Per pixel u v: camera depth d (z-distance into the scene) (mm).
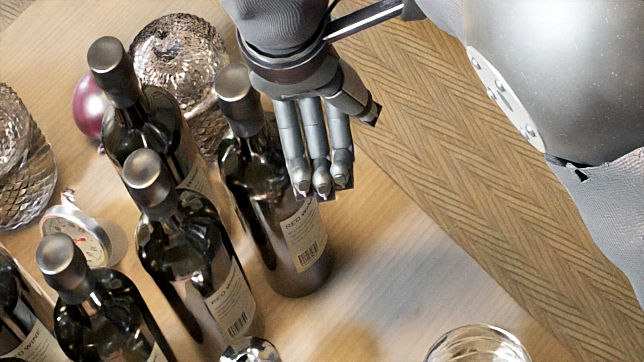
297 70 790
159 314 1173
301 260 1095
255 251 1097
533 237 1933
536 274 1906
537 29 374
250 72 828
